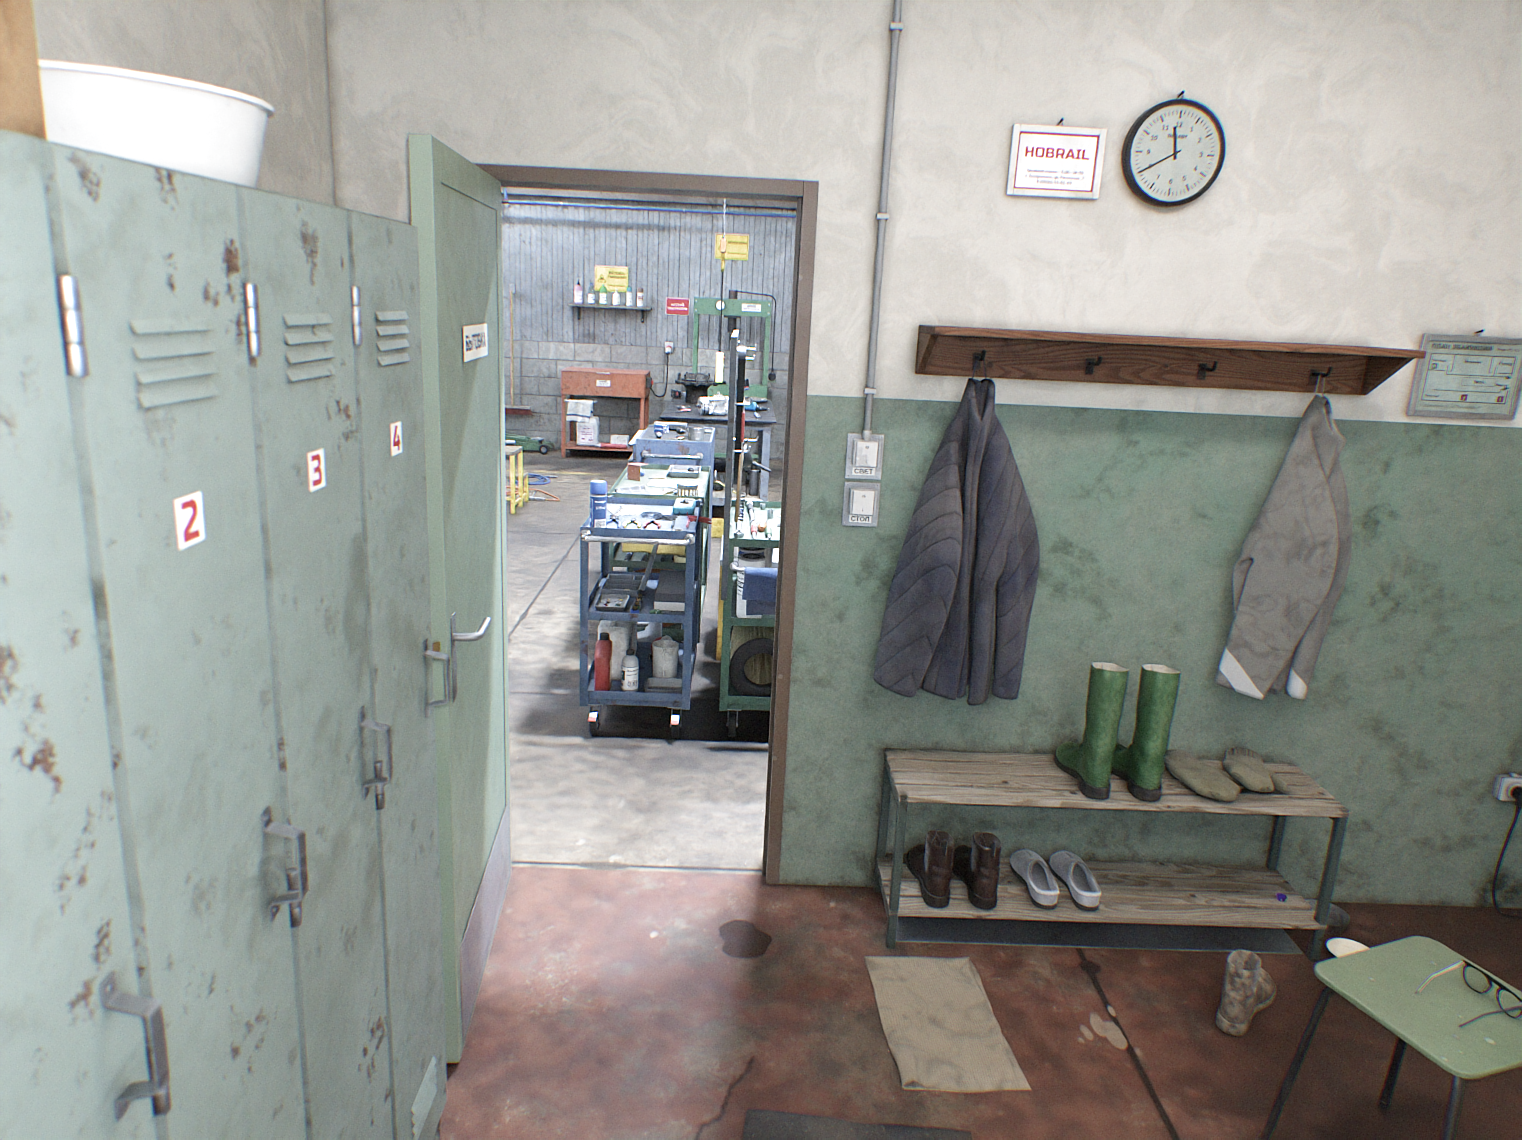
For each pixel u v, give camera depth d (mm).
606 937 2905
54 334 831
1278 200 2735
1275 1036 2633
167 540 1009
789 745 3099
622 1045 2490
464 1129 2219
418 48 2609
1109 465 2904
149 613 983
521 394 11658
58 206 834
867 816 3161
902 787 2848
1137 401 2861
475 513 2449
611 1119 2265
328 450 1395
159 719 1008
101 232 886
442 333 2032
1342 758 3140
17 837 812
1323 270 2782
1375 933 3104
